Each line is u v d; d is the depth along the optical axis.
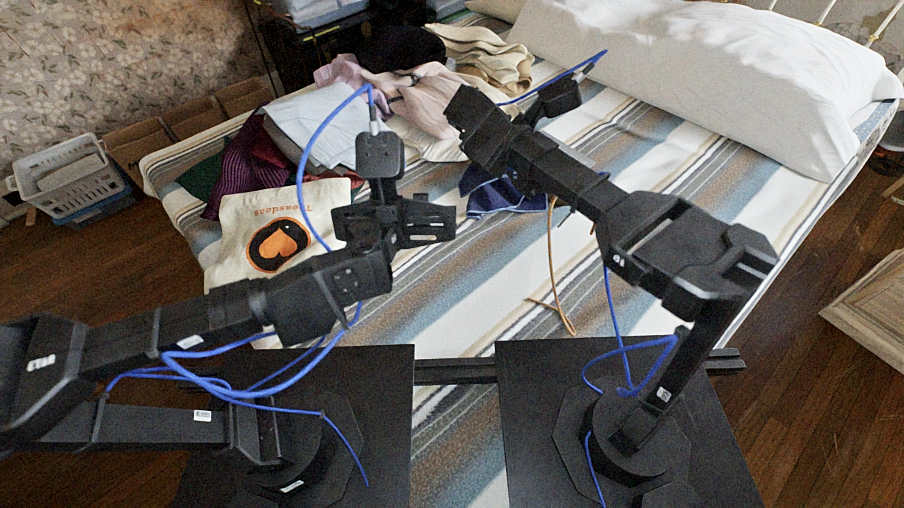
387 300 0.884
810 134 1.053
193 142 1.306
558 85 0.481
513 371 0.717
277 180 1.084
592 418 0.584
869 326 1.393
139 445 0.406
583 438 0.612
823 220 1.801
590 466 0.567
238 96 2.261
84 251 1.909
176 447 0.440
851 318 1.433
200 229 1.057
